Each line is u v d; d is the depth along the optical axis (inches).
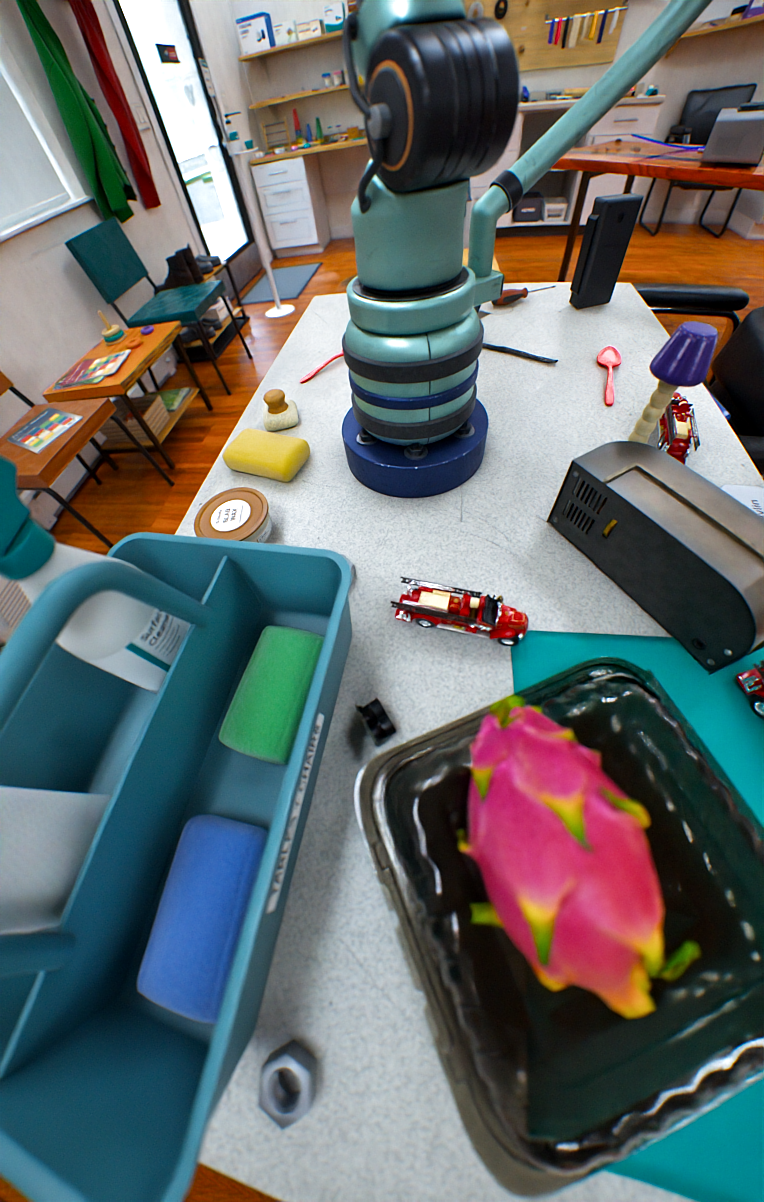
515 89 6.89
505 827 5.36
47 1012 6.25
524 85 97.96
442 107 6.65
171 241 86.49
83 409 49.72
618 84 10.32
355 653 12.90
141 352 58.00
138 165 69.59
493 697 11.50
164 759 9.53
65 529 63.47
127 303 76.76
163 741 9.44
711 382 35.68
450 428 14.49
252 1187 6.35
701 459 15.78
